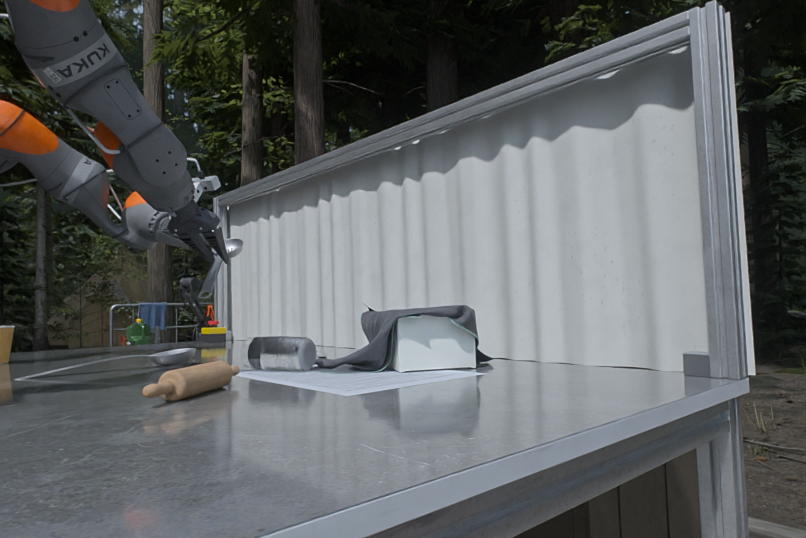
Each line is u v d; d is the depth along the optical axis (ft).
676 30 2.906
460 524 1.420
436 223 4.467
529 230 3.787
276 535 1.005
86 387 2.987
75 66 2.918
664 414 2.085
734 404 2.691
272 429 1.837
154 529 1.023
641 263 3.209
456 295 4.319
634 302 3.257
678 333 3.020
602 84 3.426
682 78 3.071
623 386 2.544
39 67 2.897
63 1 2.730
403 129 4.534
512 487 1.511
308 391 2.641
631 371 3.059
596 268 3.397
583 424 1.791
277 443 1.646
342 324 5.394
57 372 3.783
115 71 3.073
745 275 2.829
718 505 2.676
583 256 3.438
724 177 2.713
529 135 3.781
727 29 2.896
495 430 1.739
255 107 35.932
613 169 3.371
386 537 1.212
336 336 5.412
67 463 1.487
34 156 4.472
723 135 2.722
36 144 4.457
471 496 1.353
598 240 3.400
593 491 1.782
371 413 2.064
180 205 3.672
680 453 2.232
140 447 1.641
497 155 4.015
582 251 3.444
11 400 2.603
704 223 2.777
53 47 2.827
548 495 1.646
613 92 3.373
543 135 3.714
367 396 2.452
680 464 4.893
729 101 2.803
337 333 5.407
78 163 4.709
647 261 3.151
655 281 3.096
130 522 1.060
